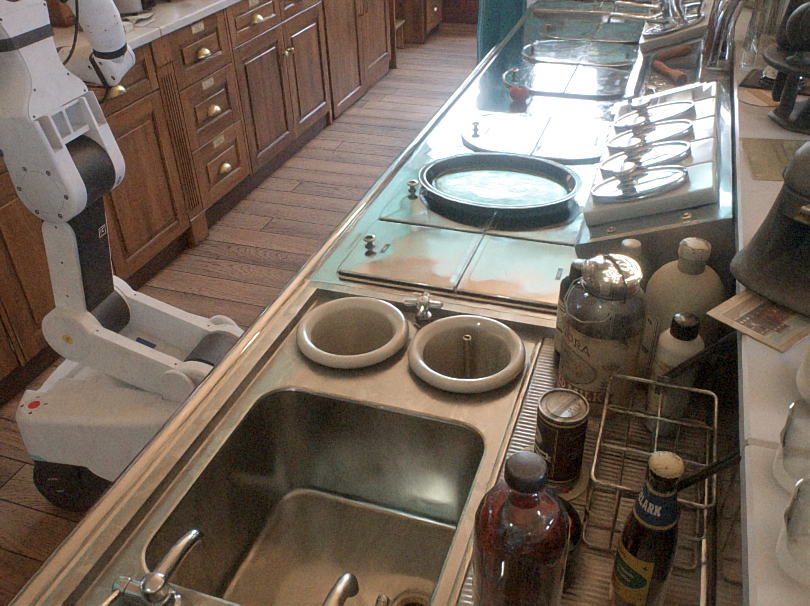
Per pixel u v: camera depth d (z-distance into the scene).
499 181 1.766
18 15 1.491
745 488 0.675
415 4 5.660
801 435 0.718
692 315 1.025
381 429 1.217
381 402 1.197
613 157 1.385
